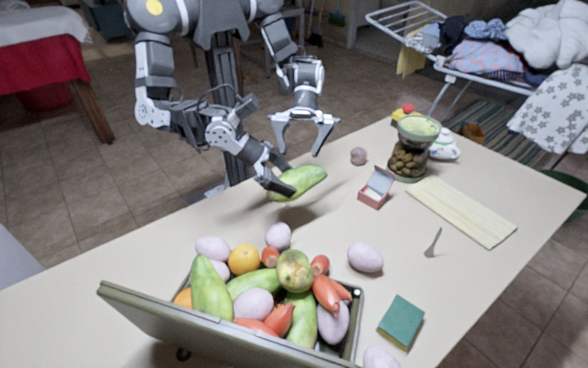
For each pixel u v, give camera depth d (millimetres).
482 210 767
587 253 1602
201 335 369
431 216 763
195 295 472
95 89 3147
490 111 2770
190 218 758
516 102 2925
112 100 2956
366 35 4588
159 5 656
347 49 4115
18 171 2127
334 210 779
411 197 815
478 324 1322
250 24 5091
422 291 609
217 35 781
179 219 756
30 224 1755
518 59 1085
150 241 704
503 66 1084
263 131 2524
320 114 682
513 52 1130
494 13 4019
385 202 801
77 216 1803
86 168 2150
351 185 852
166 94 728
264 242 702
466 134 2296
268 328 442
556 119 1016
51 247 1632
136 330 552
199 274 493
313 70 694
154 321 397
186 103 631
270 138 2443
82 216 1803
